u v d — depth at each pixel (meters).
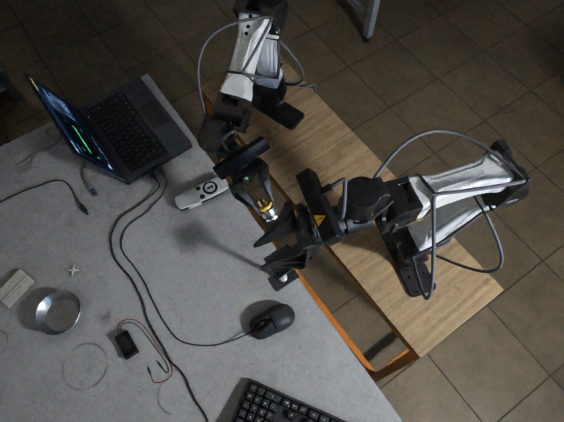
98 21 2.593
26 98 2.358
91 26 2.577
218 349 1.080
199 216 1.232
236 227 1.216
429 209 0.804
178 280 1.155
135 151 1.302
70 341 1.092
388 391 1.723
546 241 1.977
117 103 1.378
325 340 1.086
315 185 0.711
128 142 1.316
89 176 1.291
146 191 1.268
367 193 0.720
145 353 1.078
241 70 1.000
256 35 0.989
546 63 2.415
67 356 1.077
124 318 1.115
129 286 1.150
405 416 1.685
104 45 2.512
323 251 1.971
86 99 2.350
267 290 1.140
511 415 1.681
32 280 1.150
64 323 1.107
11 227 1.225
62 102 1.277
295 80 1.459
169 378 1.053
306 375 1.052
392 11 2.598
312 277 1.921
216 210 1.239
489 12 2.584
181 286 1.148
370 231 1.228
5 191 1.273
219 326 1.103
